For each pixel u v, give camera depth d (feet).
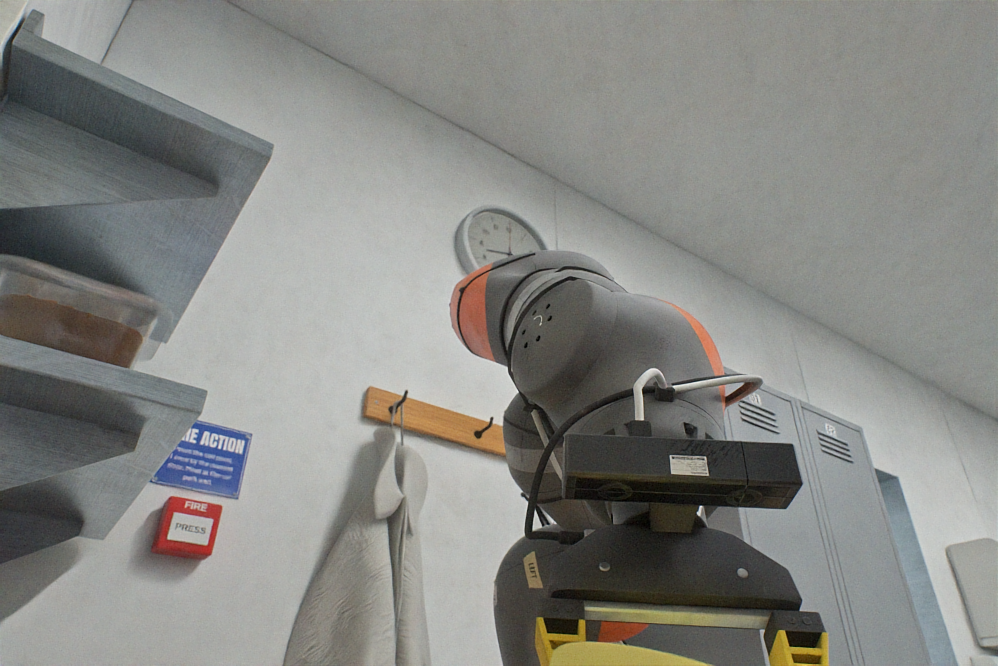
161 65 5.136
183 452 4.010
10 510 3.091
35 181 2.551
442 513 4.869
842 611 4.630
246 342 4.560
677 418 1.415
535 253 2.954
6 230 3.269
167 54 5.213
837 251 8.592
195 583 3.756
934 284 9.171
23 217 3.191
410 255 5.782
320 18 5.950
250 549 4.001
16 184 2.507
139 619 3.534
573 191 7.669
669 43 6.141
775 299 9.500
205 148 2.830
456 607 4.611
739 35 6.071
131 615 3.522
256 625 3.842
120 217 3.186
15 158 2.546
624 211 7.996
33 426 2.204
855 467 5.618
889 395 10.335
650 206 7.923
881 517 5.509
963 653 8.268
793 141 7.091
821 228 8.229
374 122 6.243
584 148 7.188
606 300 1.618
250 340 4.584
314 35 6.089
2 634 3.206
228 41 5.633
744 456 1.194
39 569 3.386
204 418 4.178
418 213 6.060
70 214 3.171
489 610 4.748
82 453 2.250
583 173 7.490
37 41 2.488
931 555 8.891
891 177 7.517
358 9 5.879
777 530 4.597
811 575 4.601
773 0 5.794
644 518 1.311
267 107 5.568
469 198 6.559
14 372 2.014
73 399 2.160
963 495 10.322
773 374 8.523
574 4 5.832
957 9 5.868
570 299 1.645
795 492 1.180
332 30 6.047
